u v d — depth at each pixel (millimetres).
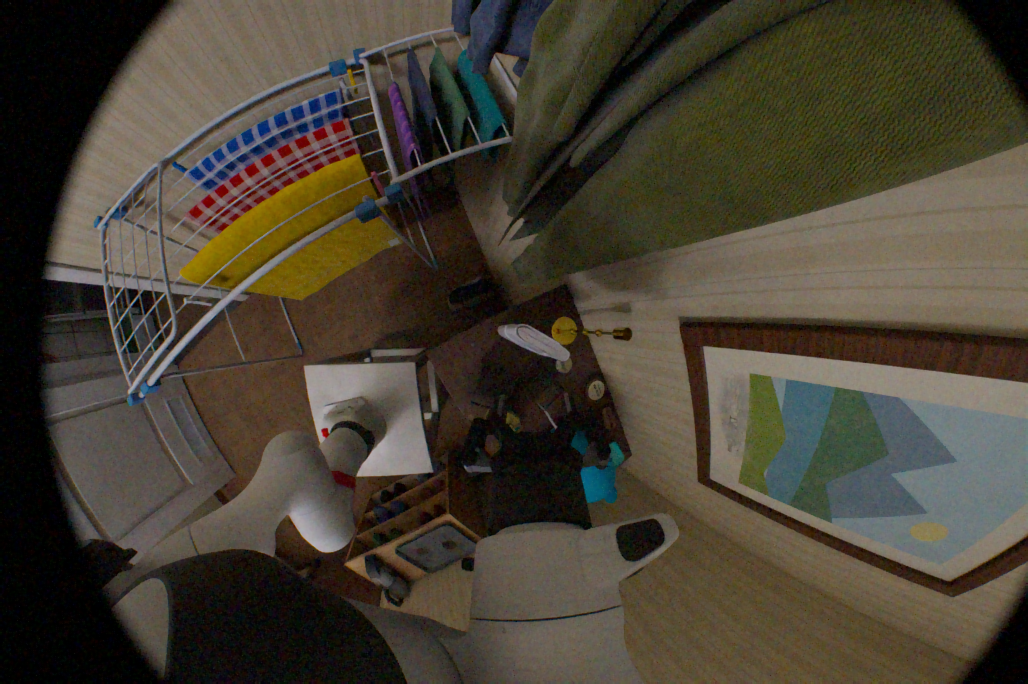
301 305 687
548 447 174
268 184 151
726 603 265
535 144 175
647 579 440
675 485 594
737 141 56
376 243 540
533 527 99
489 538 88
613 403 690
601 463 180
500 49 129
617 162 123
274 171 143
